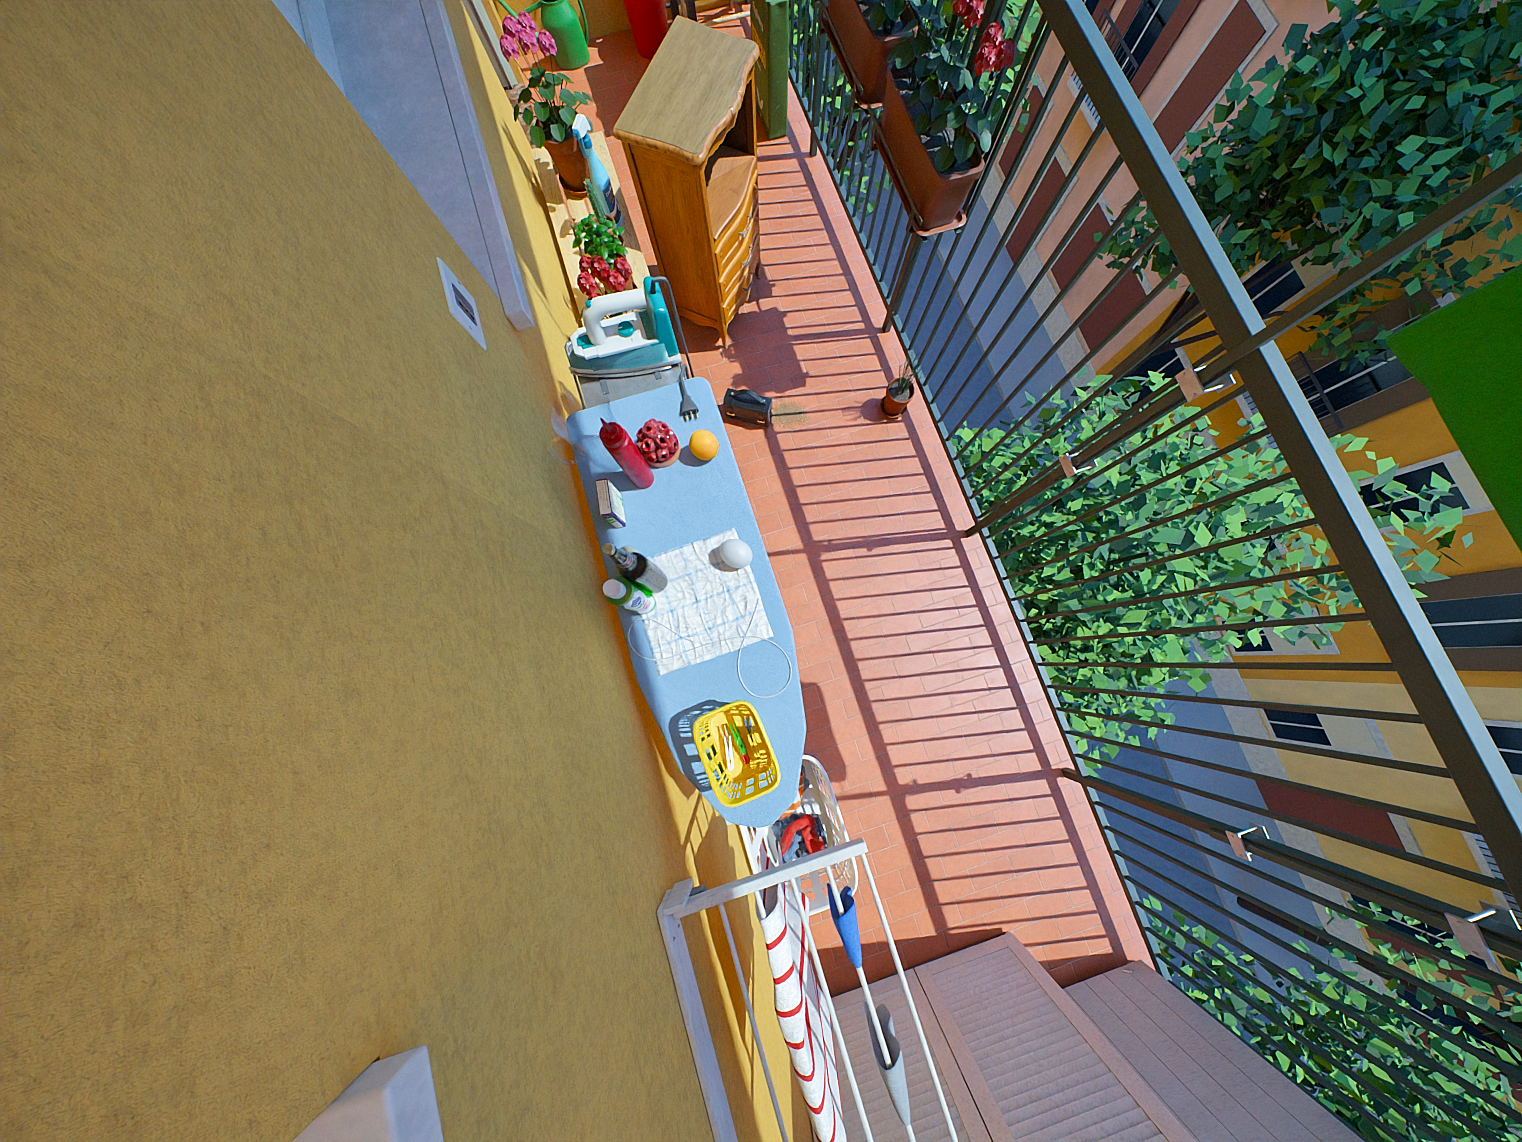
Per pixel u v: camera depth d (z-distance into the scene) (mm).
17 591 166
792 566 1707
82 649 177
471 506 480
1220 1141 965
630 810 634
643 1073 462
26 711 159
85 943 156
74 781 164
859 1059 1216
